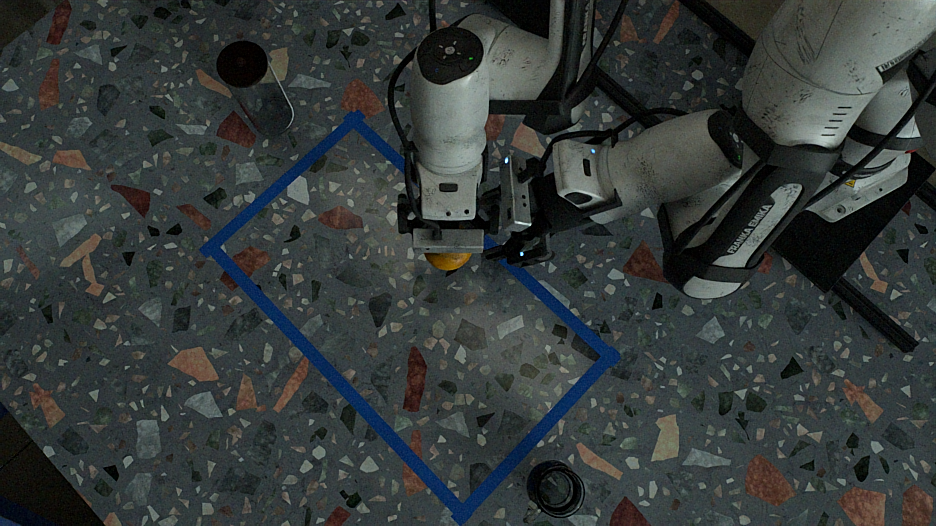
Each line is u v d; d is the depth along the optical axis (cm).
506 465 100.0
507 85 73.4
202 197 109.1
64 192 109.1
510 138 111.8
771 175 60.6
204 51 115.0
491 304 105.5
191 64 114.4
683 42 116.1
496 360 103.5
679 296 106.0
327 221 108.3
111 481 99.1
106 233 107.6
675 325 105.0
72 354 103.2
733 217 66.0
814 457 100.6
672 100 113.6
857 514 98.9
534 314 105.2
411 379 102.8
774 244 105.3
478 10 117.2
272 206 108.8
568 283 106.3
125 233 107.6
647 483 99.6
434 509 98.6
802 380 103.2
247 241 107.5
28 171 109.9
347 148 111.2
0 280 105.8
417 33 116.1
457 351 103.8
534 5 114.5
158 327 104.3
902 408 102.4
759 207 63.6
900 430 101.6
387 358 103.5
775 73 56.9
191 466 99.7
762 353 104.1
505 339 104.3
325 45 115.4
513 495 99.1
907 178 107.9
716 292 75.5
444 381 102.8
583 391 102.5
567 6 65.7
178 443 100.4
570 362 103.5
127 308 104.9
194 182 109.7
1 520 111.1
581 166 74.6
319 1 117.3
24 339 103.7
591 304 105.6
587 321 105.0
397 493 99.0
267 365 103.1
